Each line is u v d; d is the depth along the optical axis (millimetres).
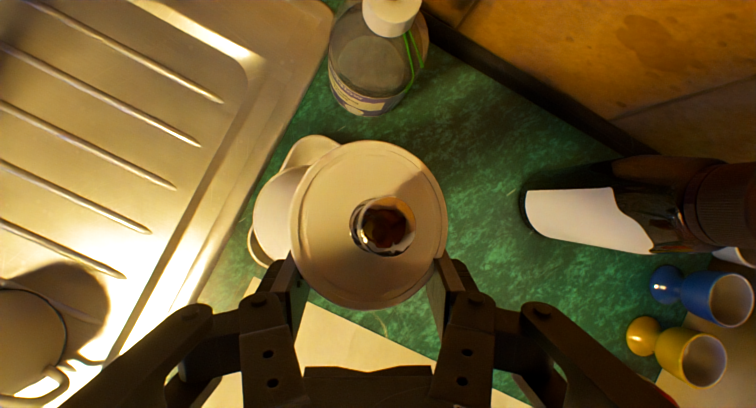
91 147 310
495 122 355
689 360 345
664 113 303
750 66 224
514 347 105
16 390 274
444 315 121
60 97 309
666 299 373
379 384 81
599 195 249
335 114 335
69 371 311
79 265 313
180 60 321
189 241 318
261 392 71
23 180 306
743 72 230
